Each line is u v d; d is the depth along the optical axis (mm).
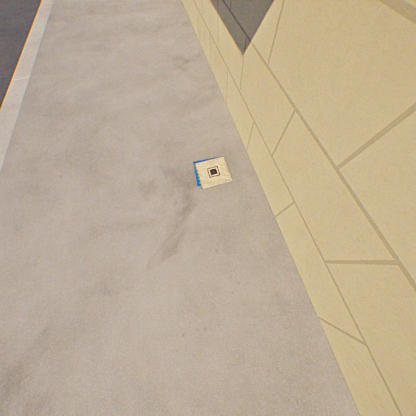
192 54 1239
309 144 399
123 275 640
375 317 339
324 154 362
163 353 543
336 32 272
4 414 495
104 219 734
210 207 744
